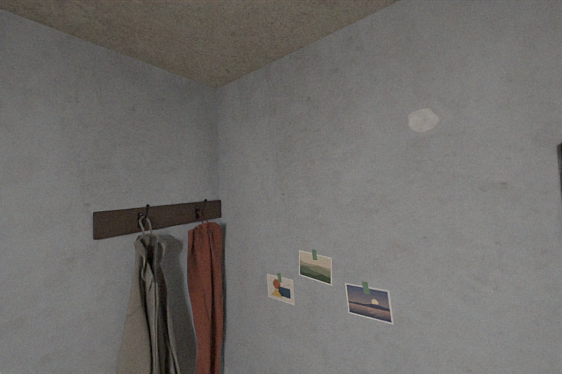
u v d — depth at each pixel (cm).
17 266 66.4
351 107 79.3
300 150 92.4
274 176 100.8
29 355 67.2
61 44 77.2
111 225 83.7
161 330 86.4
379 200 73.2
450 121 62.0
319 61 87.4
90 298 79.1
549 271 50.6
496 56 56.4
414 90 67.4
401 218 69.2
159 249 88.7
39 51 72.8
